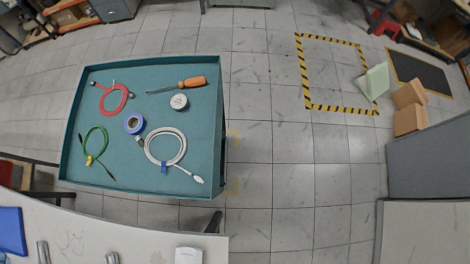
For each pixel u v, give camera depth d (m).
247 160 1.240
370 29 1.495
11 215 0.373
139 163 0.449
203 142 0.463
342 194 1.184
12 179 0.766
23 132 1.276
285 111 1.325
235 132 1.284
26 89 1.401
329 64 1.437
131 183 0.436
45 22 1.484
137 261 0.374
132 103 0.488
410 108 1.133
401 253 0.809
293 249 1.099
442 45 1.355
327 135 1.285
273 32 1.508
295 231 1.128
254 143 1.268
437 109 1.373
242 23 1.530
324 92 1.369
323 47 1.482
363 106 1.348
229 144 1.265
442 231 0.558
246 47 1.459
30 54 1.537
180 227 1.132
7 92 1.406
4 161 0.777
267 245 1.108
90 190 1.172
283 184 1.204
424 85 1.433
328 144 1.269
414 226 0.766
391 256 0.888
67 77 1.413
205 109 0.484
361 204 1.164
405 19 1.457
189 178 0.442
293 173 1.221
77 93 0.474
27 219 0.379
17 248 0.345
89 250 0.373
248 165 1.233
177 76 0.508
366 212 1.148
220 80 0.537
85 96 0.496
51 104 1.345
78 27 1.515
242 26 1.520
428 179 0.808
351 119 1.318
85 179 0.435
